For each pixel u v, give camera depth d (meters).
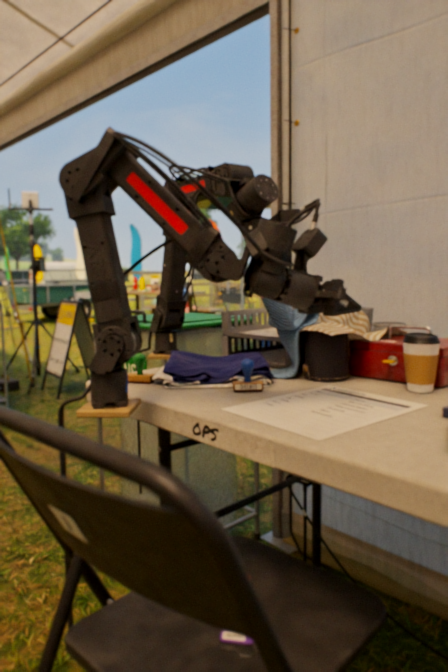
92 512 0.480
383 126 1.446
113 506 0.447
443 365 0.966
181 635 0.724
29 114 3.114
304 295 0.800
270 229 0.762
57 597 1.504
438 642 1.321
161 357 1.363
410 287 1.424
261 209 1.036
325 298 0.806
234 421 0.776
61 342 4.178
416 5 1.347
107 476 2.455
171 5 2.041
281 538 1.844
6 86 3.320
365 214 1.510
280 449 0.688
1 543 1.848
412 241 1.410
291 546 1.789
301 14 1.620
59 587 1.555
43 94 2.958
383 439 0.682
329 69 1.562
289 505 1.773
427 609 1.444
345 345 1.051
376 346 1.054
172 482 0.403
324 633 0.724
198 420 0.811
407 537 1.490
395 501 0.567
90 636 0.725
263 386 1.008
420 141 1.370
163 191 0.779
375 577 1.573
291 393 0.951
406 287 1.433
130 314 0.841
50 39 2.711
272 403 0.879
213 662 0.672
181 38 2.019
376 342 1.054
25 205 4.737
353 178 1.530
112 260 0.802
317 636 0.718
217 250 0.777
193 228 0.779
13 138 3.296
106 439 3.016
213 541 0.397
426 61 1.340
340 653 0.685
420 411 0.817
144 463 0.421
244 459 2.655
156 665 0.669
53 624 0.748
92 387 0.824
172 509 0.413
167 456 1.065
